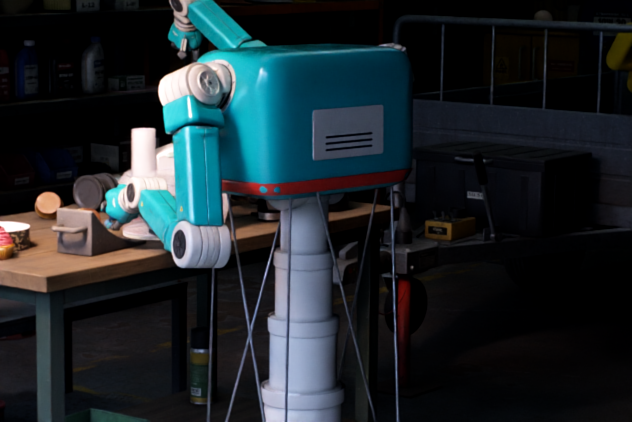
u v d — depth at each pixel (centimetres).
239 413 464.9
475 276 774.7
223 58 359.0
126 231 407.9
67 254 382.8
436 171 615.3
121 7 728.1
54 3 696.8
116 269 374.5
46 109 691.7
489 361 622.9
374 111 368.5
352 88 364.0
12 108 678.0
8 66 682.2
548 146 634.4
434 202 617.4
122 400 566.6
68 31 754.7
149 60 786.9
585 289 749.4
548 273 732.6
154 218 361.2
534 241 596.9
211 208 346.7
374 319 455.0
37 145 747.8
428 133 663.6
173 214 358.4
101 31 769.9
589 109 787.1
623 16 927.7
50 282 359.9
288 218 359.5
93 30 766.1
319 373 376.0
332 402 376.9
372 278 452.4
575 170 606.6
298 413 375.5
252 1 807.9
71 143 763.1
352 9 837.6
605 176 623.0
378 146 370.4
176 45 431.7
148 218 363.9
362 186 370.5
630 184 617.3
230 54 358.2
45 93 724.0
